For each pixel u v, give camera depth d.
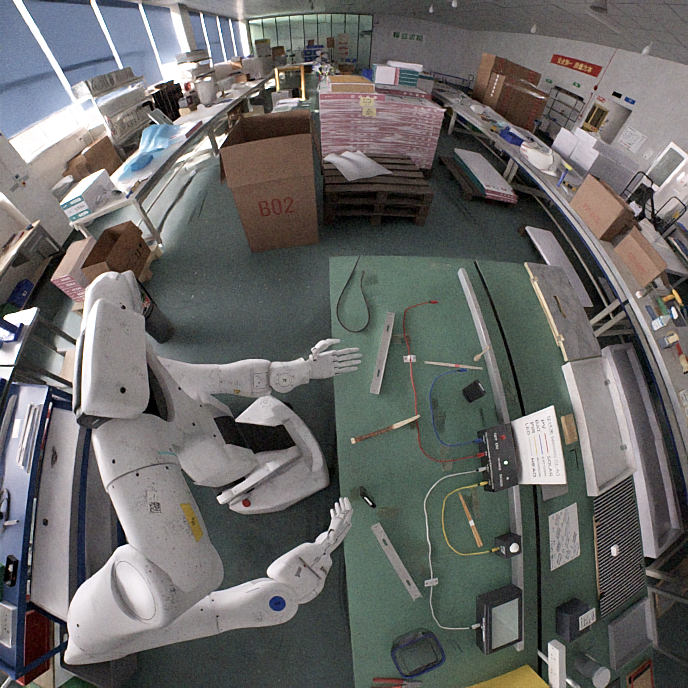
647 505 0.912
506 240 2.418
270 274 2.072
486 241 2.374
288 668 0.756
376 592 0.551
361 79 2.059
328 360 0.800
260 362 0.680
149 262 2.023
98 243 1.607
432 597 0.533
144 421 0.220
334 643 0.871
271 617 0.256
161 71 3.501
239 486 0.954
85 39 1.422
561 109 4.829
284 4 4.887
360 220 2.407
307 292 1.992
